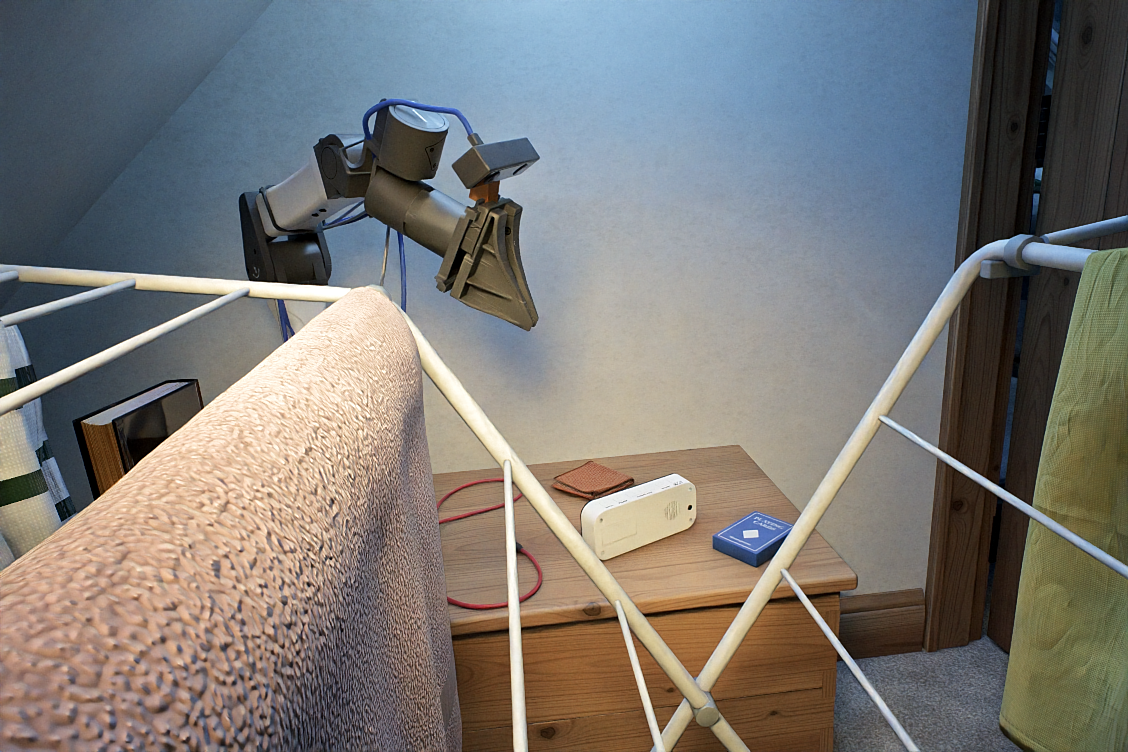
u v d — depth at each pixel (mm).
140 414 823
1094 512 443
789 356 1246
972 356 1257
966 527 1354
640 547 915
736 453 1185
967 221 1184
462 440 1231
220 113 1055
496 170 633
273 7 1024
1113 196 1070
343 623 204
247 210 886
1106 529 439
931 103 1150
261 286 470
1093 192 1101
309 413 243
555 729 868
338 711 197
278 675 151
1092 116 1088
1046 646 469
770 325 1227
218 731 127
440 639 458
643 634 599
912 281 1230
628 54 1086
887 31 1113
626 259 1172
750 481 1080
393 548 309
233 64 1039
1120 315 409
